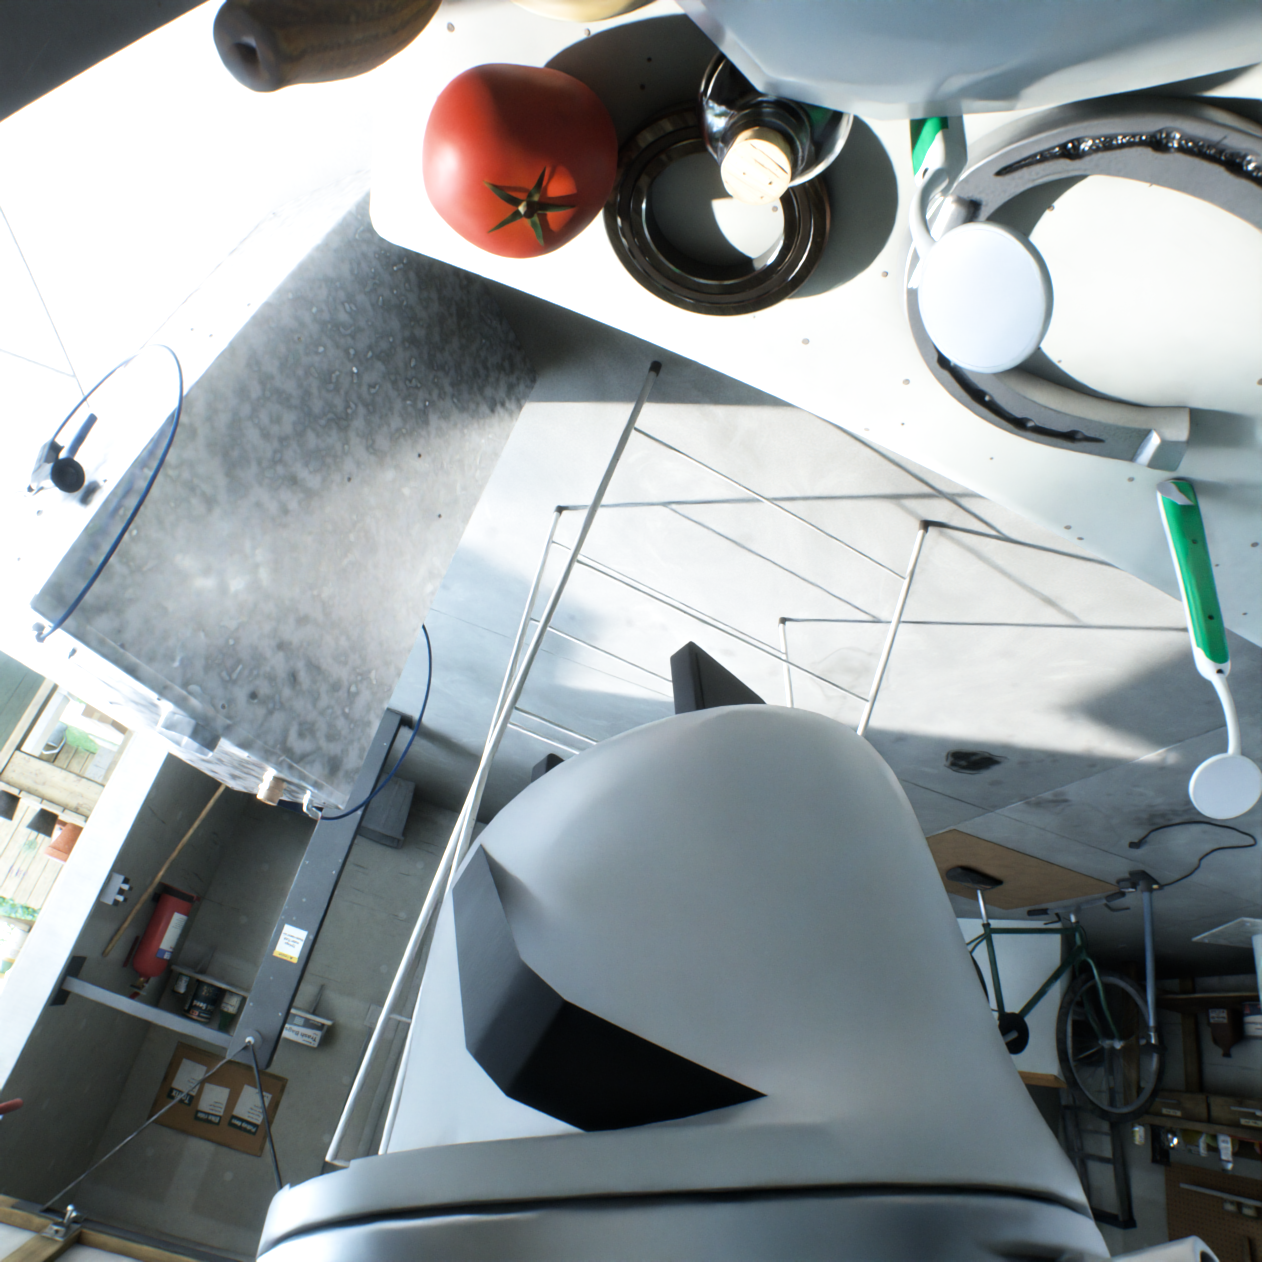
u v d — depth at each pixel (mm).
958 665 1760
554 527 1555
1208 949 3407
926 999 55
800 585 1648
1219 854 2354
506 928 54
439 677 2589
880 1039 50
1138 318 241
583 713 2548
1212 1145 3317
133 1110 3088
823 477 1351
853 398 311
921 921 62
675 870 67
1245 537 309
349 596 905
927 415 307
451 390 1081
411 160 259
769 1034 51
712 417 1294
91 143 1035
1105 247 223
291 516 819
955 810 2527
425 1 109
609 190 223
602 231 270
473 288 1121
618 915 65
